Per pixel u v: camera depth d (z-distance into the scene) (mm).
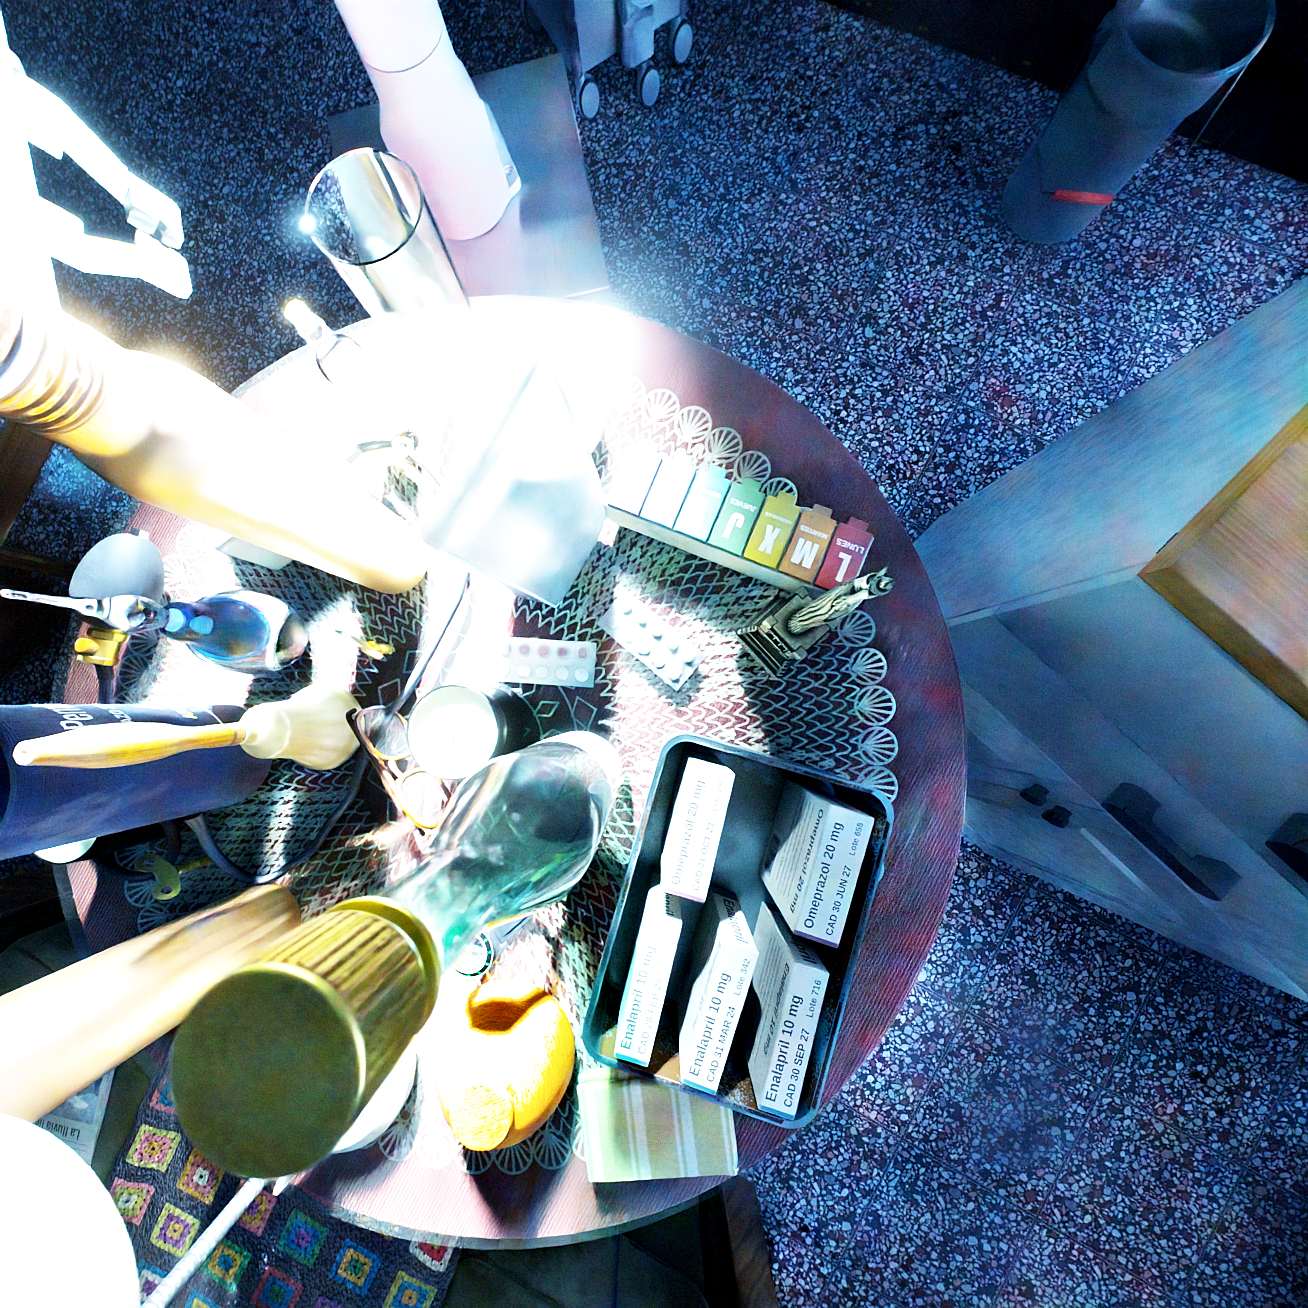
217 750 295
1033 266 1069
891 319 1084
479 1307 608
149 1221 638
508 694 326
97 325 1221
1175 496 327
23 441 565
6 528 582
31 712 223
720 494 296
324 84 1216
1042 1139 968
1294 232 1035
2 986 674
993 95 1097
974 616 447
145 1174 642
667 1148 294
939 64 1110
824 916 227
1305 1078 943
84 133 173
